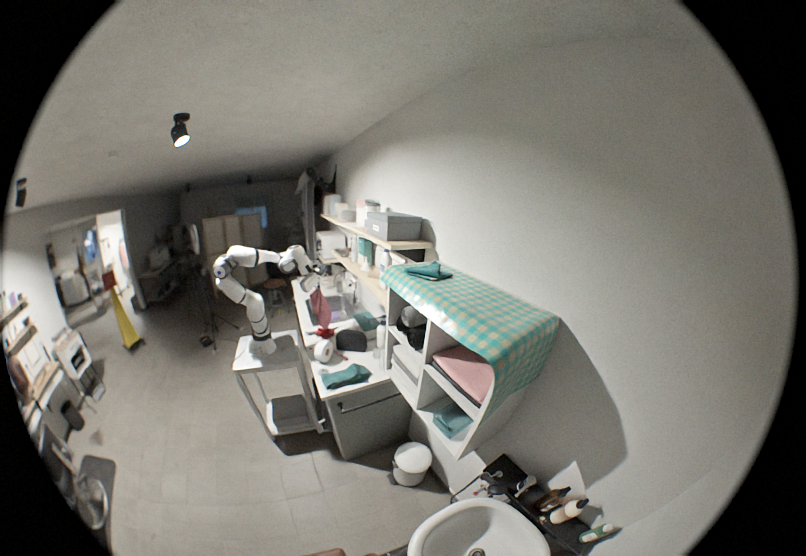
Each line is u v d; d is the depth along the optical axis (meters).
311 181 2.759
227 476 0.969
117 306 1.518
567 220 0.500
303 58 0.531
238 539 0.518
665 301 0.272
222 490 0.836
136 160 0.899
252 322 1.182
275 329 3.037
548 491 0.509
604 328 0.429
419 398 0.841
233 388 1.862
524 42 0.355
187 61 0.279
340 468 1.322
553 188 0.516
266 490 0.988
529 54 0.400
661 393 0.251
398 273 0.835
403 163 1.191
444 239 0.992
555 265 0.556
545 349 0.534
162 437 0.966
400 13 0.326
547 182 0.528
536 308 0.602
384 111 1.191
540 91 0.438
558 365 0.561
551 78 0.386
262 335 1.250
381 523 0.917
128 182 1.370
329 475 1.247
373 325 1.619
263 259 1.186
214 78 0.468
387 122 1.277
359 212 1.535
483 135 0.686
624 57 0.162
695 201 0.166
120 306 1.576
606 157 0.350
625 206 0.342
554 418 0.556
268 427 1.377
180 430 1.143
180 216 4.678
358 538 0.787
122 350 1.617
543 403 0.602
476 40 0.415
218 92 0.591
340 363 1.333
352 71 0.683
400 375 1.018
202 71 0.383
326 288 2.413
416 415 1.463
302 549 0.623
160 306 3.017
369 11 0.314
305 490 1.081
